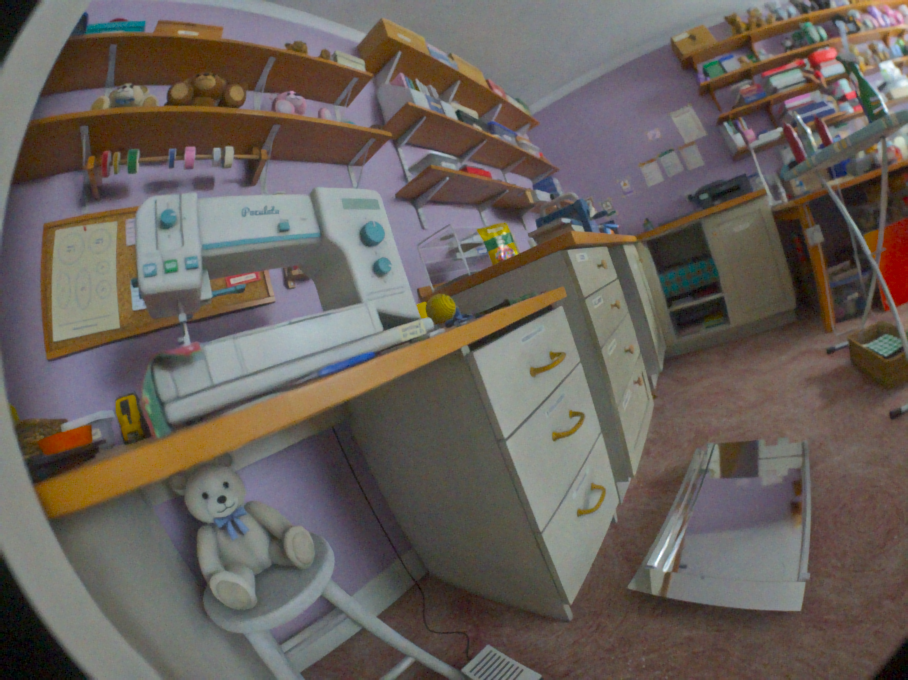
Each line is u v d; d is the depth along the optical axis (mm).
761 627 227
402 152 1291
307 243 418
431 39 1494
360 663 432
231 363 260
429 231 1314
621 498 859
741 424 905
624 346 1018
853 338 715
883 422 389
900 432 305
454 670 379
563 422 631
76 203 307
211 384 238
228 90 514
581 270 861
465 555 629
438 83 1522
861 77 265
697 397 1280
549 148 2669
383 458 719
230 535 322
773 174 1595
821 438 563
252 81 722
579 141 2495
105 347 362
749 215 1440
